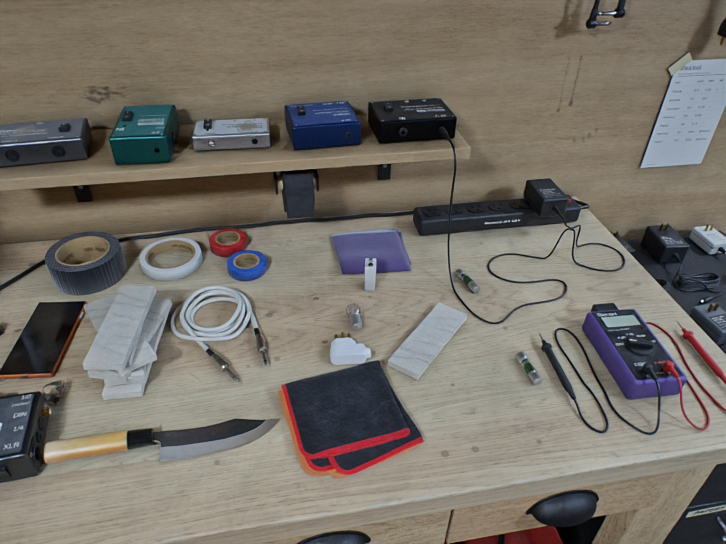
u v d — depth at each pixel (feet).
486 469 2.213
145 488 2.121
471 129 3.459
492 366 2.638
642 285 3.133
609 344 2.606
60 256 3.031
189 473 2.173
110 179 2.683
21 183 2.615
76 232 3.387
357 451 2.221
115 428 2.327
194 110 3.078
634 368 2.481
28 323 2.757
